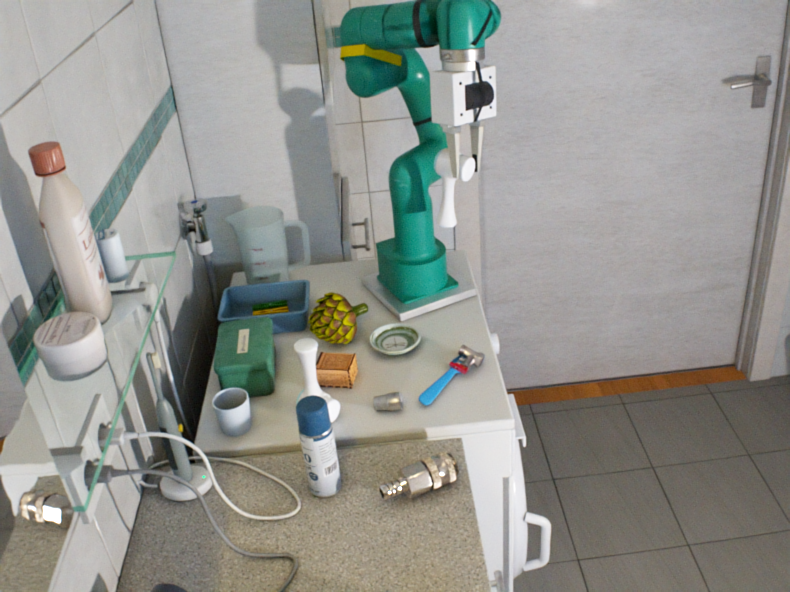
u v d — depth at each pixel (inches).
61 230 32.96
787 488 87.70
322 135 67.97
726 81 87.45
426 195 60.95
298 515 45.15
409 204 60.72
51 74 39.73
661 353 105.68
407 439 51.68
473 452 52.62
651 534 84.00
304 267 71.00
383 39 55.10
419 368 57.02
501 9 82.02
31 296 35.21
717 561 80.08
